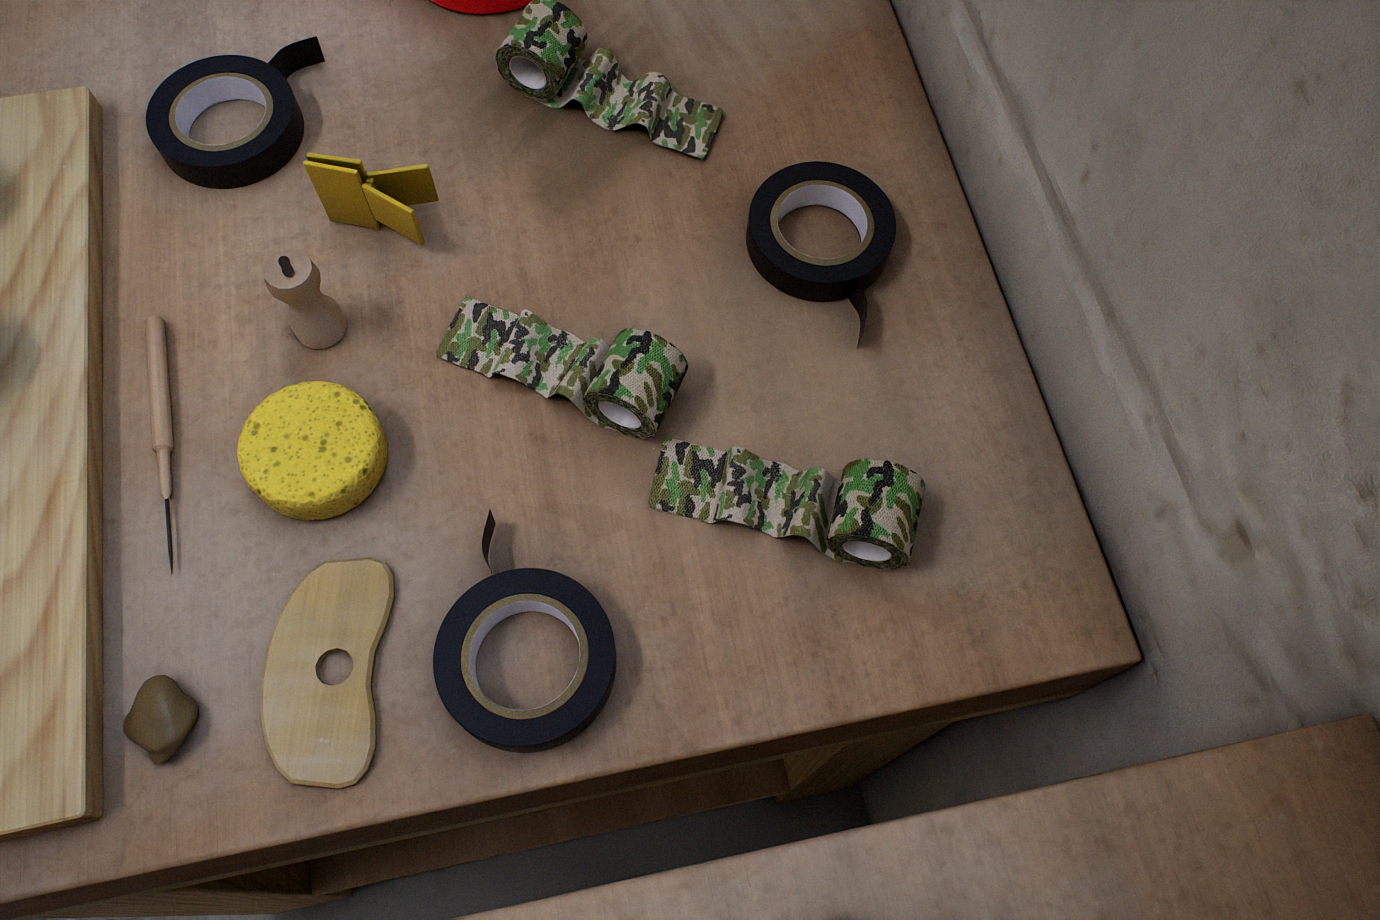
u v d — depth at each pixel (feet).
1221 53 1.256
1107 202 1.561
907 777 3.277
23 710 1.502
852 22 2.190
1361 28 1.047
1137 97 1.440
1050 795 1.120
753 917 1.060
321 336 1.786
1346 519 1.186
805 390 1.829
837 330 1.882
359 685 1.573
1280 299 1.230
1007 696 1.711
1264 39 1.182
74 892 1.510
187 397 1.779
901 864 1.086
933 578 1.697
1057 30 1.615
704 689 1.610
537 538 1.699
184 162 1.898
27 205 1.855
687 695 1.605
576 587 1.598
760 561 1.698
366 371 1.812
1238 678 1.449
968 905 1.072
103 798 1.513
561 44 1.972
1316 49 1.110
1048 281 1.776
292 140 1.972
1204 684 1.535
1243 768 1.139
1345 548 1.196
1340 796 1.131
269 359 1.814
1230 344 1.338
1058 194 1.697
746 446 1.781
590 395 1.692
